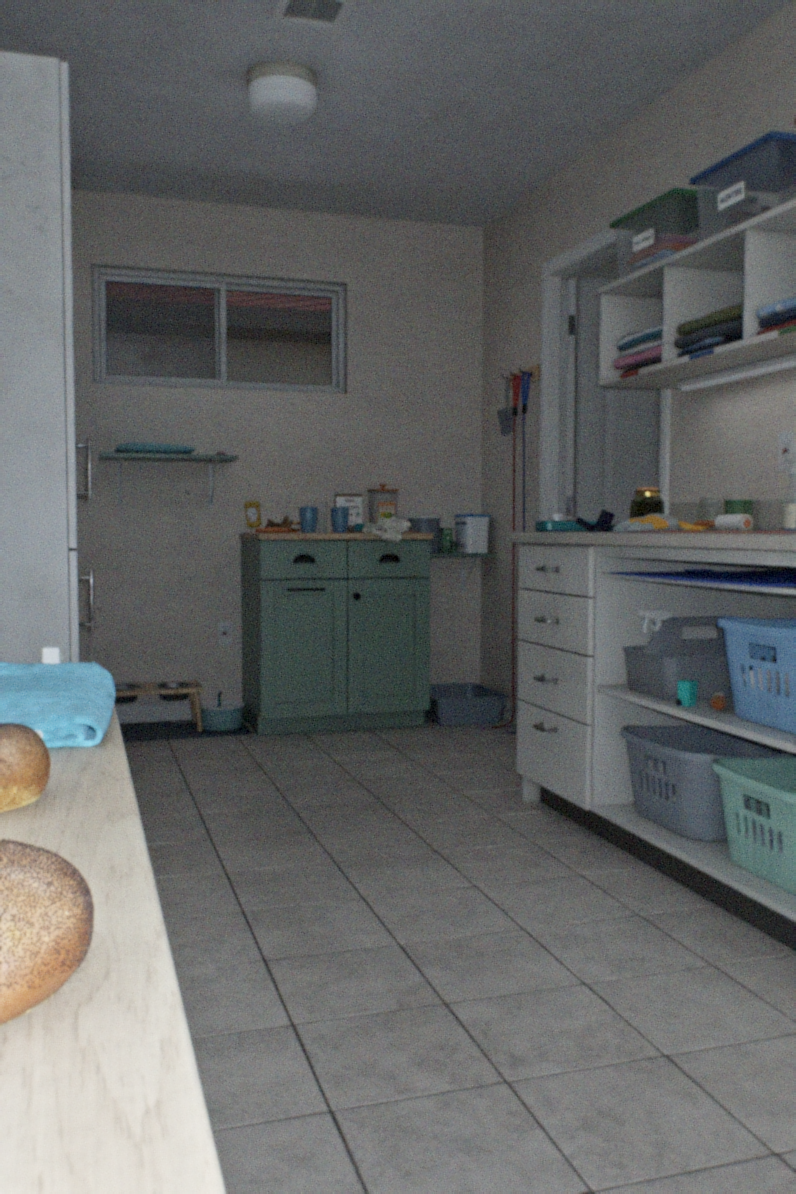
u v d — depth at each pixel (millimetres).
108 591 4841
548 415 4580
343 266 5069
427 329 5214
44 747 648
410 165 4365
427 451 5254
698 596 3080
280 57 3367
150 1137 289
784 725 2307
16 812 619
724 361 2987
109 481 4812
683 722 3092
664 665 2724
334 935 2357
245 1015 1969
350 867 2832
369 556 4639
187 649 4964
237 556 5006
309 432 5071
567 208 4374
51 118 2404
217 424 4939
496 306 5121
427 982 2115
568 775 3129
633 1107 1658
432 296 5211
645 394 4654
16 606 2448
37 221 2409
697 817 2666
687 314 3117
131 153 4231
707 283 3130
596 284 4554
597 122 3900
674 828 2745
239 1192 1444
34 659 2467
